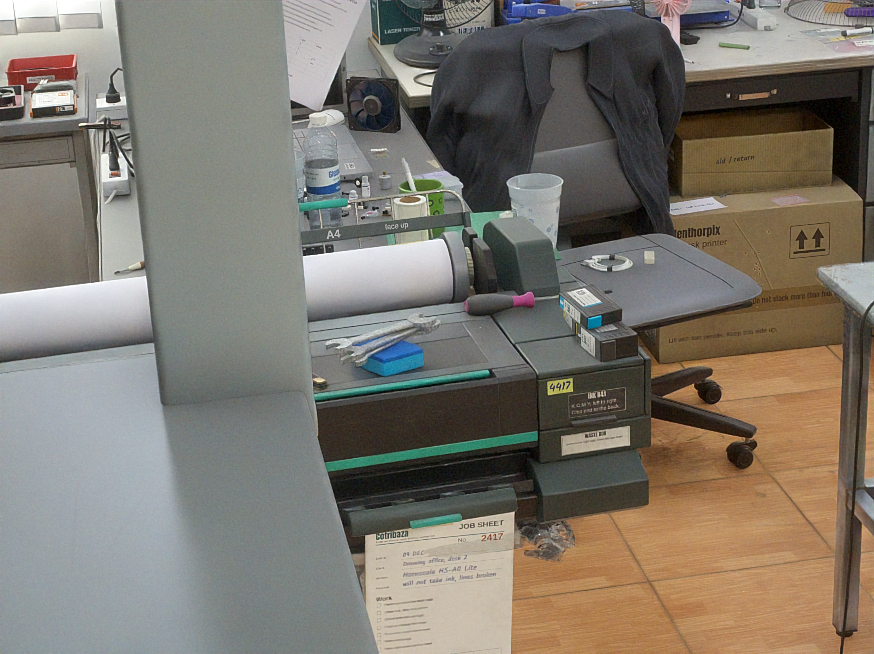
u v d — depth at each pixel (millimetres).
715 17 4905
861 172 4657
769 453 4119
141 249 3352
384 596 2466
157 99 380
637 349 2470
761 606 3493
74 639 313
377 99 4015
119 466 377
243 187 390
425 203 3195
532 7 4398
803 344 4681
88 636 314
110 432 393
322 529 347
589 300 2515
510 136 4069
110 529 351
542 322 2608
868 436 4178
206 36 377
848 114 4678
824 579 3578
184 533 348
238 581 329
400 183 3668
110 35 4888
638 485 2476
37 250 5066
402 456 2427
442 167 3766
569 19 4085
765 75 4487
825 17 4936
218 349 403
